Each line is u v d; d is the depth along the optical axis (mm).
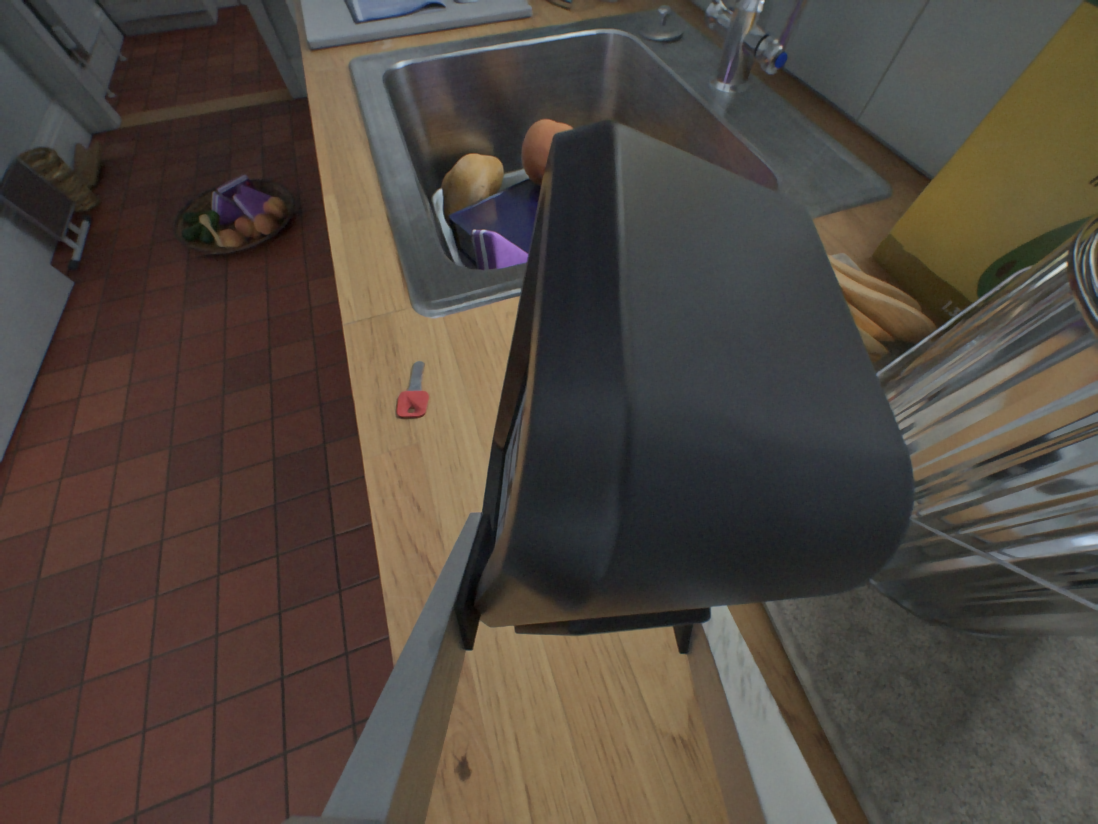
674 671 216
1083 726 200
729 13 467
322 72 537
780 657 218
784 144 447
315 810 865
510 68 592
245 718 942
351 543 1129
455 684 87
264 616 1044
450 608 86
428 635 80
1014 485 147
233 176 1949
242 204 1671
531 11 612
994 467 152
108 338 1479
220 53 2573
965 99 373
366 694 963
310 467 1237
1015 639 218
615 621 58
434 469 270
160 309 1545
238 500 1189
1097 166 231
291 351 1447
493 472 156
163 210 1828
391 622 227
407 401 293
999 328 155
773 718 64
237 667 990
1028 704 205
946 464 169
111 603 1059
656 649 220
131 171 1972
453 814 189
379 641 1017
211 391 1369
